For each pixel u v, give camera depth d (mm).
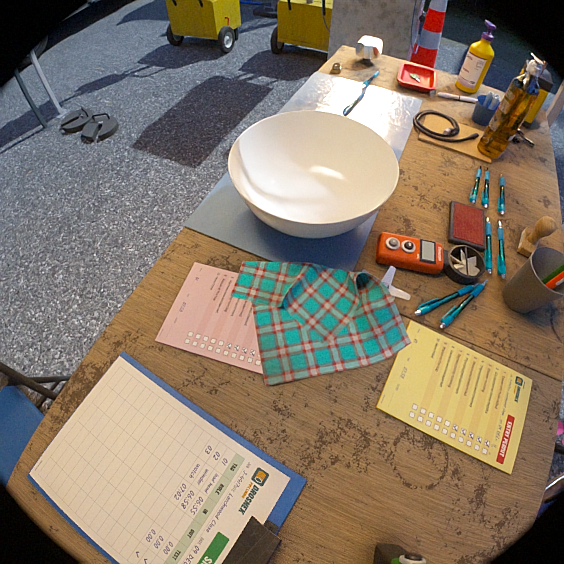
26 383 678
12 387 701
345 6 1382
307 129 573
